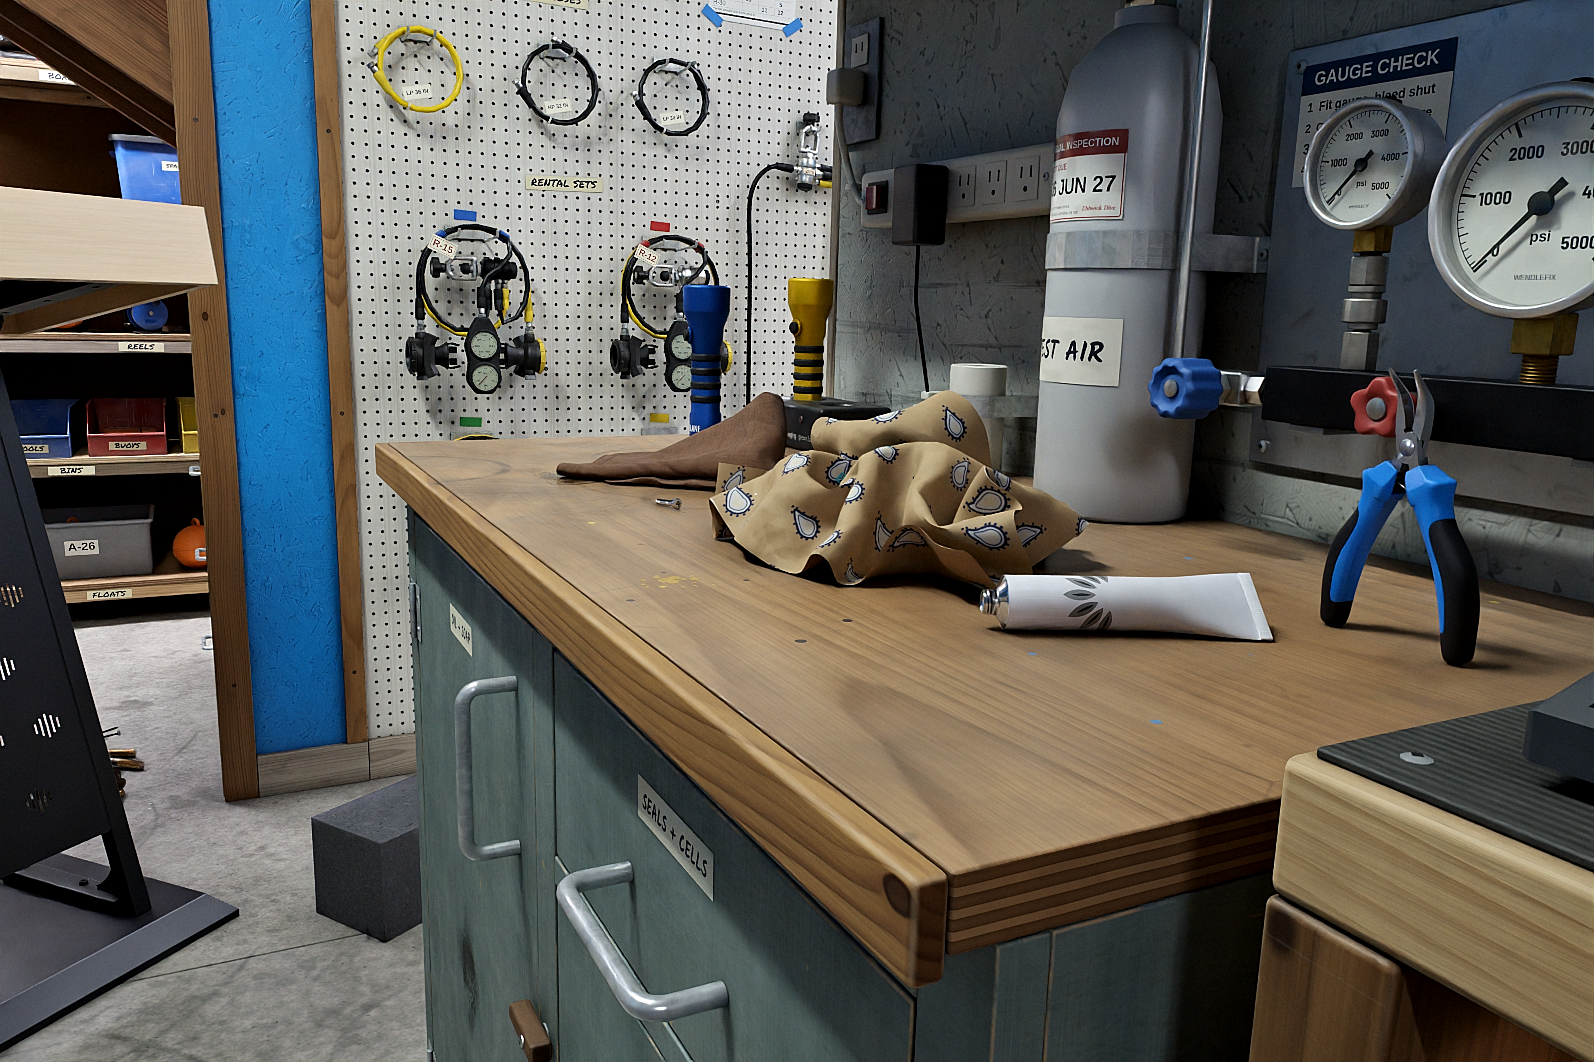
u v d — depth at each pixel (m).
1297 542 0.770
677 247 2.679
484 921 0.959
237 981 1.811
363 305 2.405
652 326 2.693
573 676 0.676
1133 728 0.417
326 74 2.278
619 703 0.510
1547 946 0.238
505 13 2.427
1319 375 0.661
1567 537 0.637
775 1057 0.456
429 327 2.472
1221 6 0.822
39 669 1.819
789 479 0.661
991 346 1.083
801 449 1.176
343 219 2.339
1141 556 0.712
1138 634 0.539
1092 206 0.789
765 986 0.461
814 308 1.206
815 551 0.614
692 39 2.614
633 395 2.708
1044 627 0.533
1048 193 0.946
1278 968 0.299
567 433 2.648
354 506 2.447
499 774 0.872
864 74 1.237
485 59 2.425
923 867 0.309
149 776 2.559
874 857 0.319
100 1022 1.701
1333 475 0.766
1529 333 0.562
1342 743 0.294
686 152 2.655
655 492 0.900
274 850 2.237
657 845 0.565
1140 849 0.337
